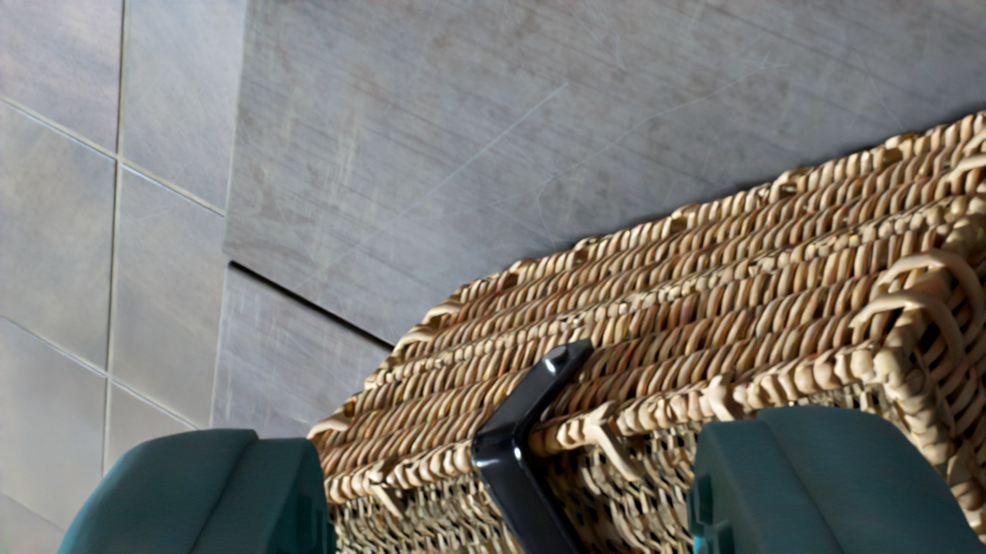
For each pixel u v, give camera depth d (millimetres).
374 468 298
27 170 1685
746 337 267
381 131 383
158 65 1515
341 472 309
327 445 333
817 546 72
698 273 302
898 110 315
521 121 361
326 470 318
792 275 277
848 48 314
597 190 360
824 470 80
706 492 89
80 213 1677
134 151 1590
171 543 75
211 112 1512
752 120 332
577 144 357
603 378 280
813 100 323
